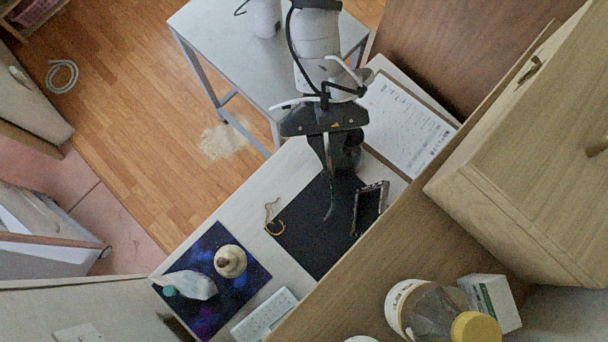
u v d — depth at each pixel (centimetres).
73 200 186.5
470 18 82.3
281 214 101.6
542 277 43.1
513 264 46.8
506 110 39.7
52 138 184.0
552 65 39.4
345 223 101.3
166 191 188.3
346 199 102.8
